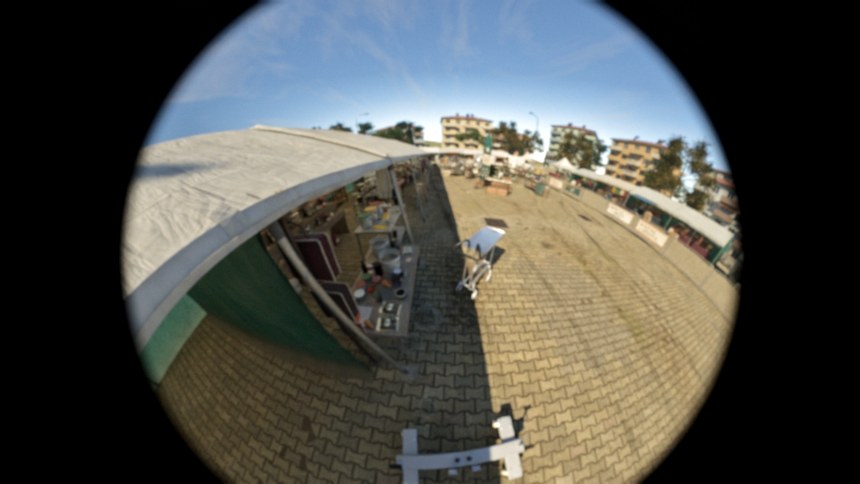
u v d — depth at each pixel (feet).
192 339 3.536
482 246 6.661
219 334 4.628
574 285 8.340
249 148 2.628
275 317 2.696
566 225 16.161
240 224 1.021
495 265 10.223
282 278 1.909
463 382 4.819
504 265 10.205
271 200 1.430
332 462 2.229
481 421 3.632
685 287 5.771
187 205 0.627
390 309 5.121
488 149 23.767
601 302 6.955
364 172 4.007
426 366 5.370
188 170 0.850
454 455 2.513
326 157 3.707
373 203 10.497
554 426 2.971
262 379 3.803
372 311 5.152
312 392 4.036
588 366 4.367
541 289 8.327
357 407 3.935
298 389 3.984
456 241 12.708
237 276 1.903
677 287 6.140
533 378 4.583
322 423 3.222
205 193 0.858
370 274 6.313
